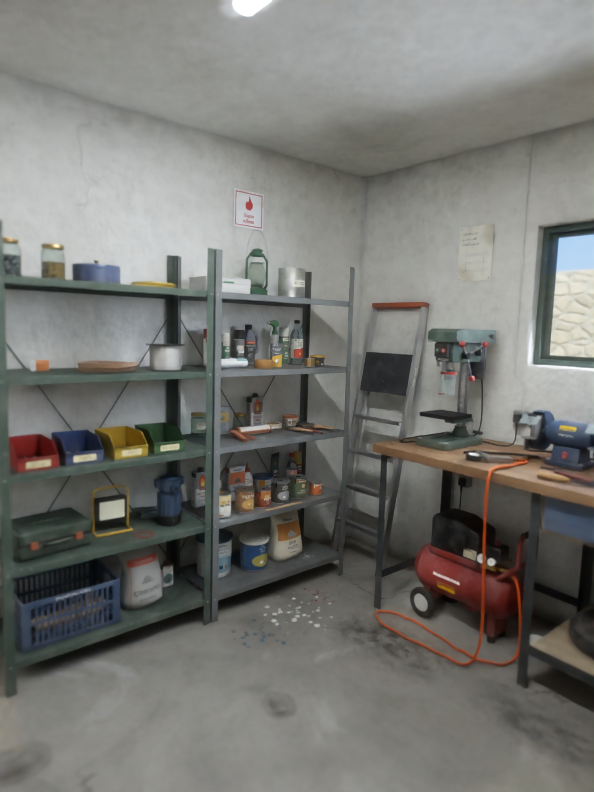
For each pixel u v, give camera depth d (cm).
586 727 205.3
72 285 212.2
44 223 240.5
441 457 253.0
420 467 339.2
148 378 236.3
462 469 240.4
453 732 200.7
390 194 346.8
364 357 354.8
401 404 348.4
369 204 360.7
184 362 291.2
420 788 175.6
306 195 332.1
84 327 256.1
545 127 265.4
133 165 262.8
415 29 183.1
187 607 261.1
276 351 296.2
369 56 201.9
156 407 283.6
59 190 243.0
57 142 240.4
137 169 264.2
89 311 256.7
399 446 274.7
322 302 295.8
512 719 208.4
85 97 245.8
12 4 175.5
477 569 262.3
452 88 226.2
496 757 189.4
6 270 216.3
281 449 340.3
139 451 240.9
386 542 325.1
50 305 245.4
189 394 295.1
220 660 240.0
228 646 250.7
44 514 240.2
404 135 281.8
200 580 286.7
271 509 288.3
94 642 233.1
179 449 253.9
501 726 204.5
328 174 341.5
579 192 259.5
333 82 224.0
